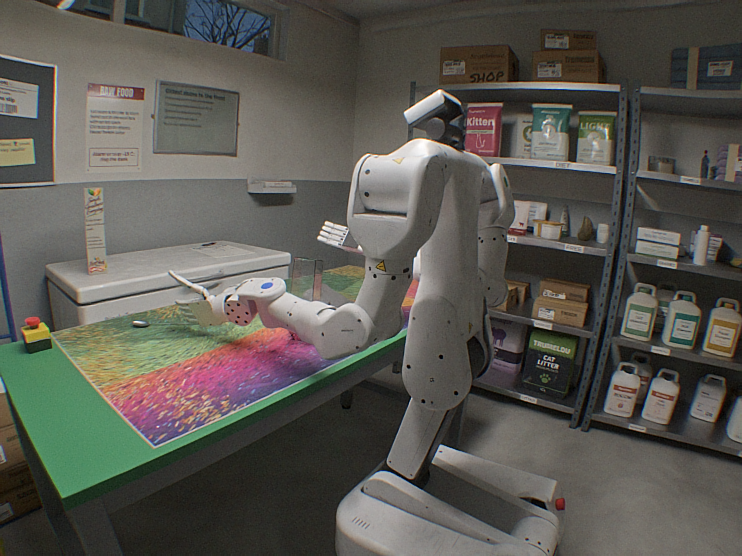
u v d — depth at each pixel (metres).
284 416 0.825
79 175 1.584
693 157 1.829
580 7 1.965
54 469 0.486
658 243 1.714
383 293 0.716
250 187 2.394
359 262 3.296
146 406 0.705
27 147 1.350
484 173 0.973
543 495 1.028
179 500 1.401
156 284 1.403
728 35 1.610
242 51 2.155
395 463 1.055
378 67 2.891
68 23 1.364
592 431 2.006
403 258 0.698
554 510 1.037
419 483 1.083
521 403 2.333
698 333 1.918
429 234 0.714
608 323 1.870
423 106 0.837
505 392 2.260
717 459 1.634
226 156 2.246
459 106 0.910
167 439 0.618
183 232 2.117
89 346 0.926
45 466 0.487
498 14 2.269
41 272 1.511
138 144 1.795
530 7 2.135
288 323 0.885
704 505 1.349
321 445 1.881
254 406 0.756
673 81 1.546
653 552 1.155
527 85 1.903
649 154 1.976
